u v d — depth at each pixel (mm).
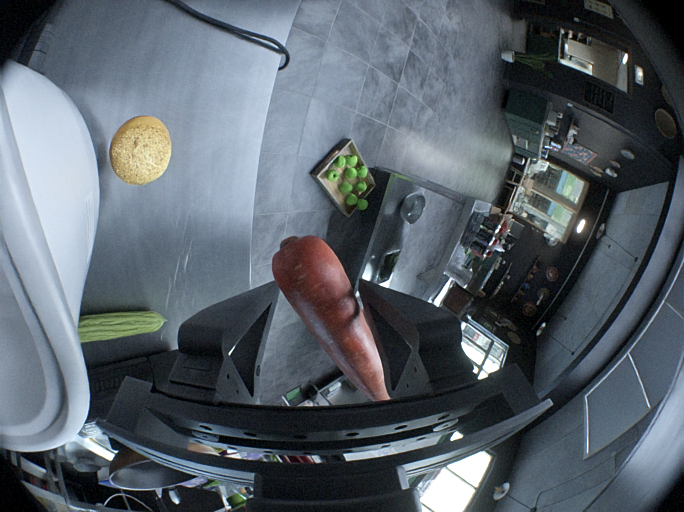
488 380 64
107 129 110
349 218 1697
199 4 88
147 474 199
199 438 55
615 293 2191
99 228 150
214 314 77
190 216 238
